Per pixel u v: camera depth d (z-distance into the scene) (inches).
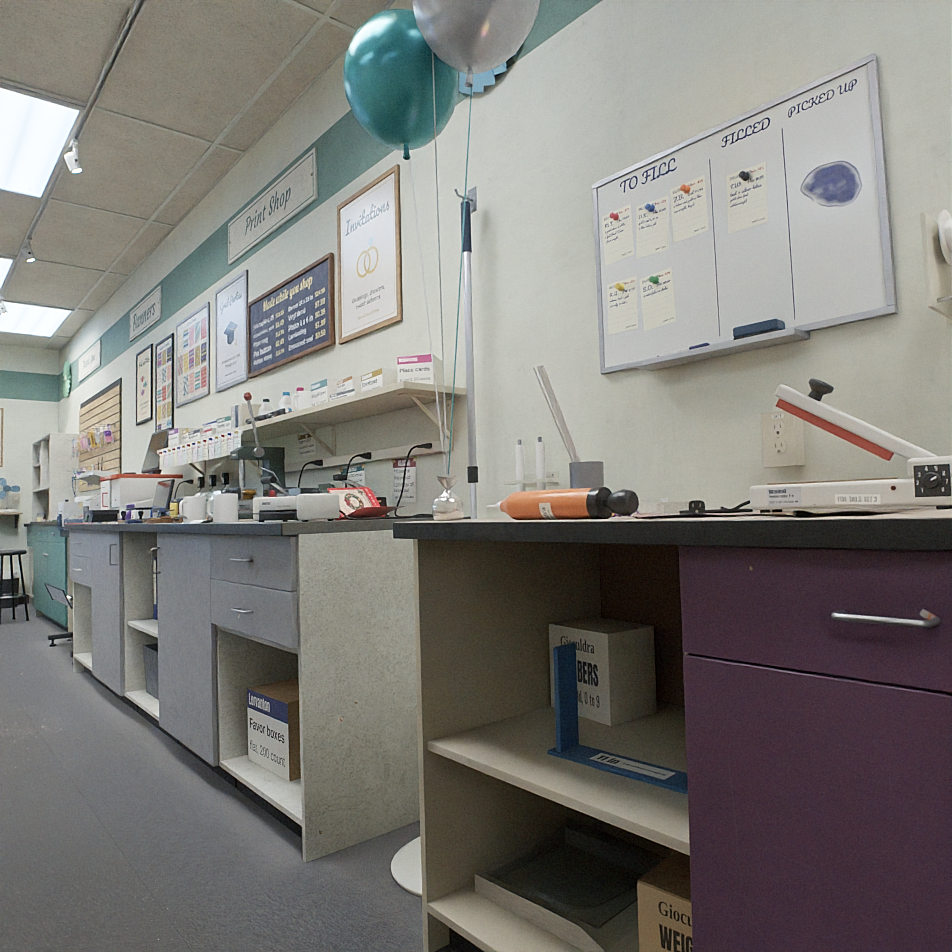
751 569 34.42
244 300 145.57
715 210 62.49
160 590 107.67
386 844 74.92
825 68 55.42
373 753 77.26
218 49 114.32
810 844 31.88
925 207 49.89
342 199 115.53
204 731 92.13
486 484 86.69
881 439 44.58
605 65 72.98
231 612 85.12
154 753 105.58
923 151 49.97
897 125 51.32
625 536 38.92
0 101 124.25
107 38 110.24
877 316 51.95
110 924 60.41
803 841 32.14
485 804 60.45
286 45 114.08
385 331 104.79
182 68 118.86
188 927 59.94
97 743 110.65
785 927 32.66
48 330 278.31
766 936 33.37
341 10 106.37
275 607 75.46
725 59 62.29
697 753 36.53
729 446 61.72
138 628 121.71
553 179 78.61
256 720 88.68
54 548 225.93
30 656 183.11
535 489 80.15
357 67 59.00
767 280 58.68
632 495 43.23
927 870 28.15
